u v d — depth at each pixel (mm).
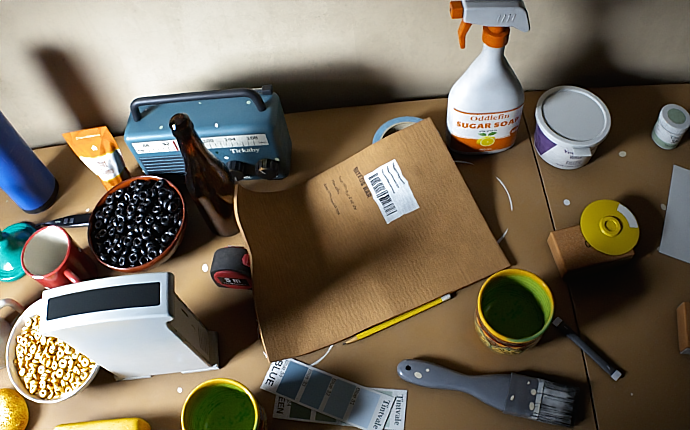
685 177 814
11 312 799
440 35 838
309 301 765
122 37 792
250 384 723
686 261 748
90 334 588
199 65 858
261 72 883
